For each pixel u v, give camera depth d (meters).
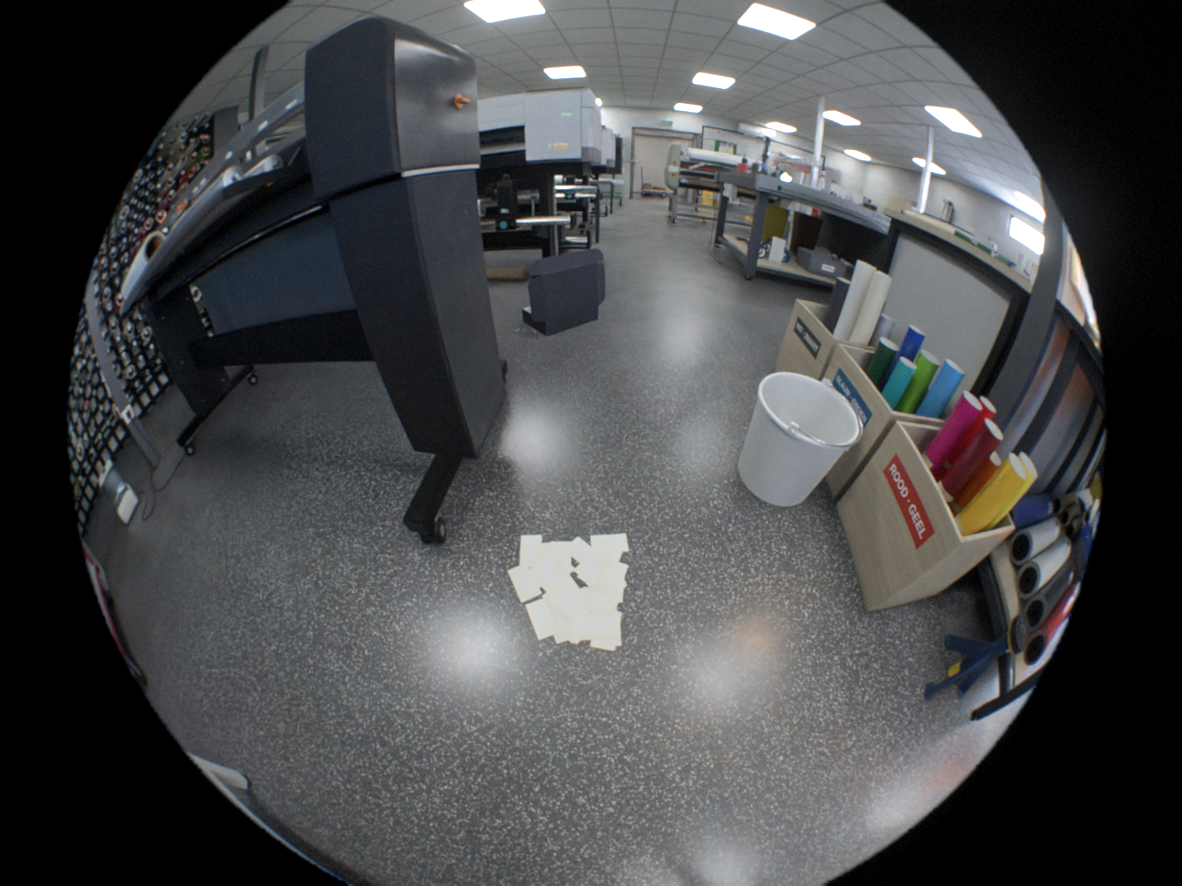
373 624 0.618
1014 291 0.343
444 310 0.601
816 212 3.822
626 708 0.522
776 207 2.713
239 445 1.037
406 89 0.293
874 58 0.871
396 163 0.356
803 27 0.979
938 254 0.678
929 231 0.649
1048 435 0.393
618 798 0.371
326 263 0.777
